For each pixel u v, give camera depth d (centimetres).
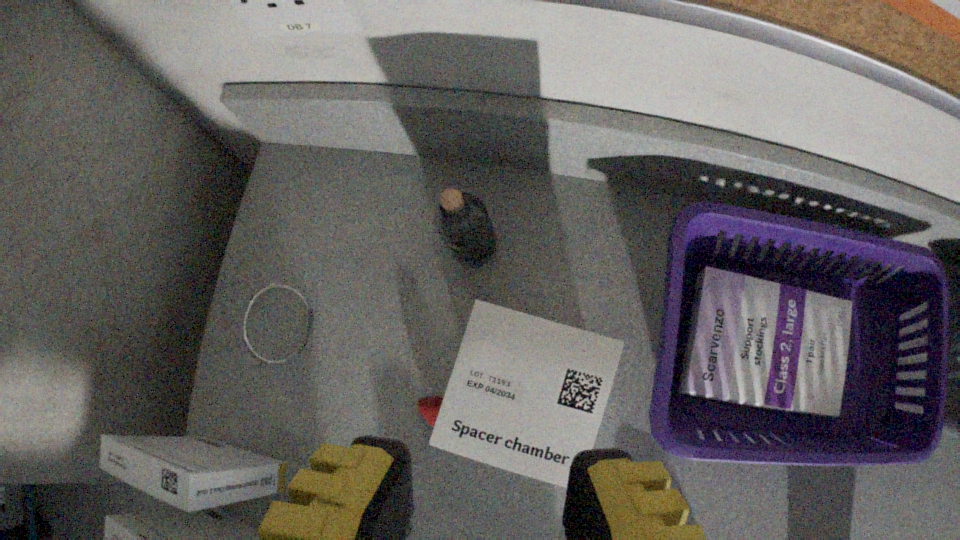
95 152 36.1
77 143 33.5
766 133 33.5
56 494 136.0
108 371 41.7
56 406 34.0
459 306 42.8
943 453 33.7
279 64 37.5
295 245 45.9
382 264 44.4
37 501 136.0
